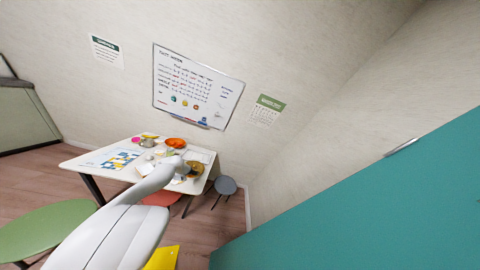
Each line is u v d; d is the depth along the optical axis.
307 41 0.737
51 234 0.529
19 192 0.861
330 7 0.646
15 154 1.072
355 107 0.719
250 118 1.078
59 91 0.994
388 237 0.182
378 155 0.522
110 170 0.670
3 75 0.856
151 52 0.802
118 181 1.197
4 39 0.789
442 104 0.420
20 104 0.957
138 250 0.130
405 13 0.649
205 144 1.298
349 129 0.694
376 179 0.223
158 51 0.789
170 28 0.724
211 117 1.078
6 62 0.874
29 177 0.960
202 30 0.724
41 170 1.035
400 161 0.205
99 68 0.875
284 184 1.013
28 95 0.978
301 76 0.857
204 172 0.949
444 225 0.148
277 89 0.918
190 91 0.942
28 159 1.074
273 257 0.360
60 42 0.787
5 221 0.725
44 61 0.860
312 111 1.017
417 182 0.180
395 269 0.165
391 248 0.176
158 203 0.815
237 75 0.868
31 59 0.855
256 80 0.884
